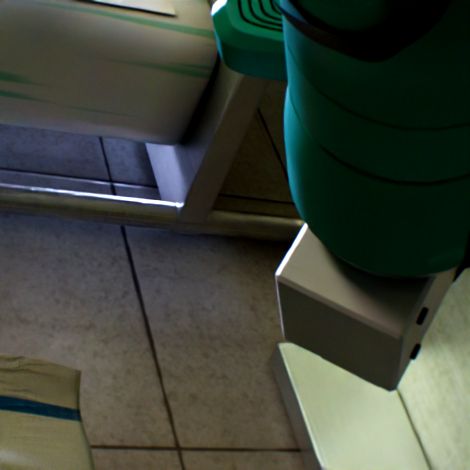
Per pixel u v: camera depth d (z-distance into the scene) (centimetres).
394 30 20.5
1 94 84.2
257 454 78.7
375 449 79.2
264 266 95.8
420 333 35.3
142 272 89.9
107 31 83.0
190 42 85.5
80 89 85.5
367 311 32.0
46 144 98.9
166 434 77.4
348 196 28.2
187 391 81.3
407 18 20.4
